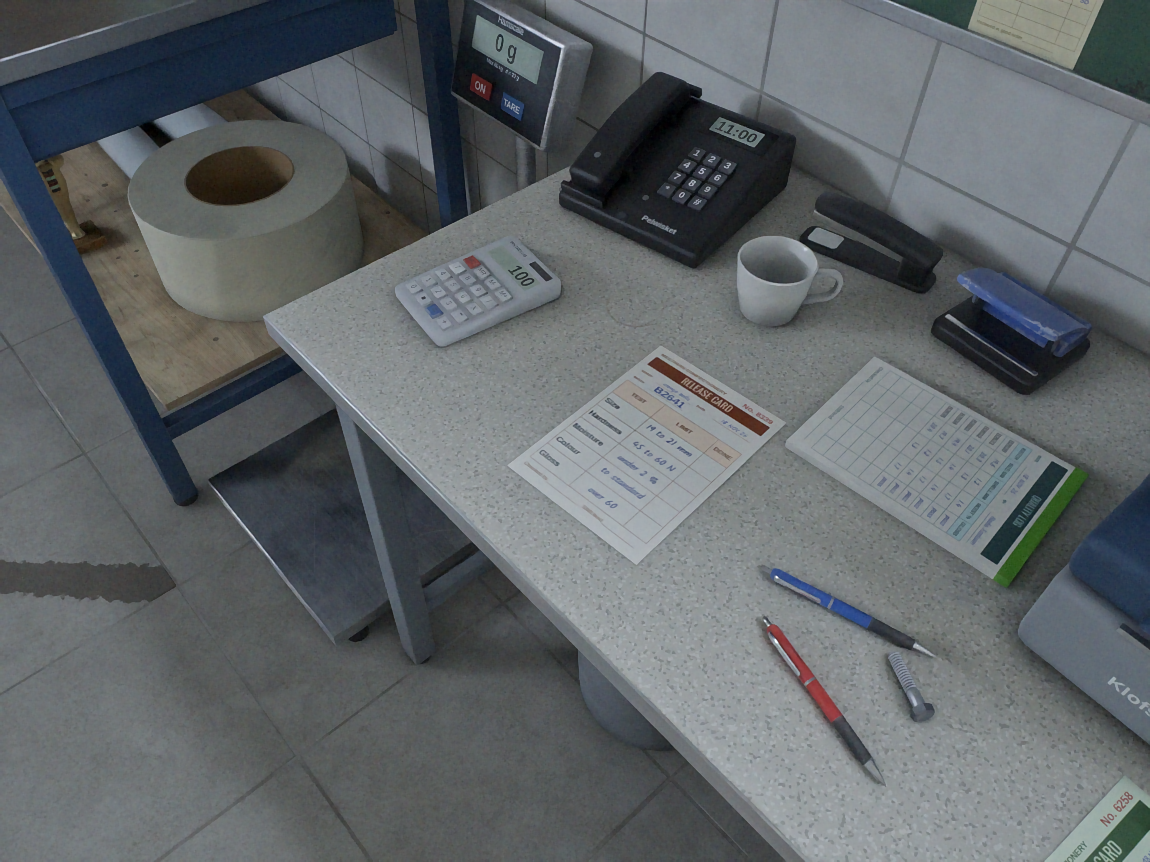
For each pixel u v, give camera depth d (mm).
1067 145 846
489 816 1316
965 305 908
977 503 751
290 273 1657
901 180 1001
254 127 1804
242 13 1233
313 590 1472
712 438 807
